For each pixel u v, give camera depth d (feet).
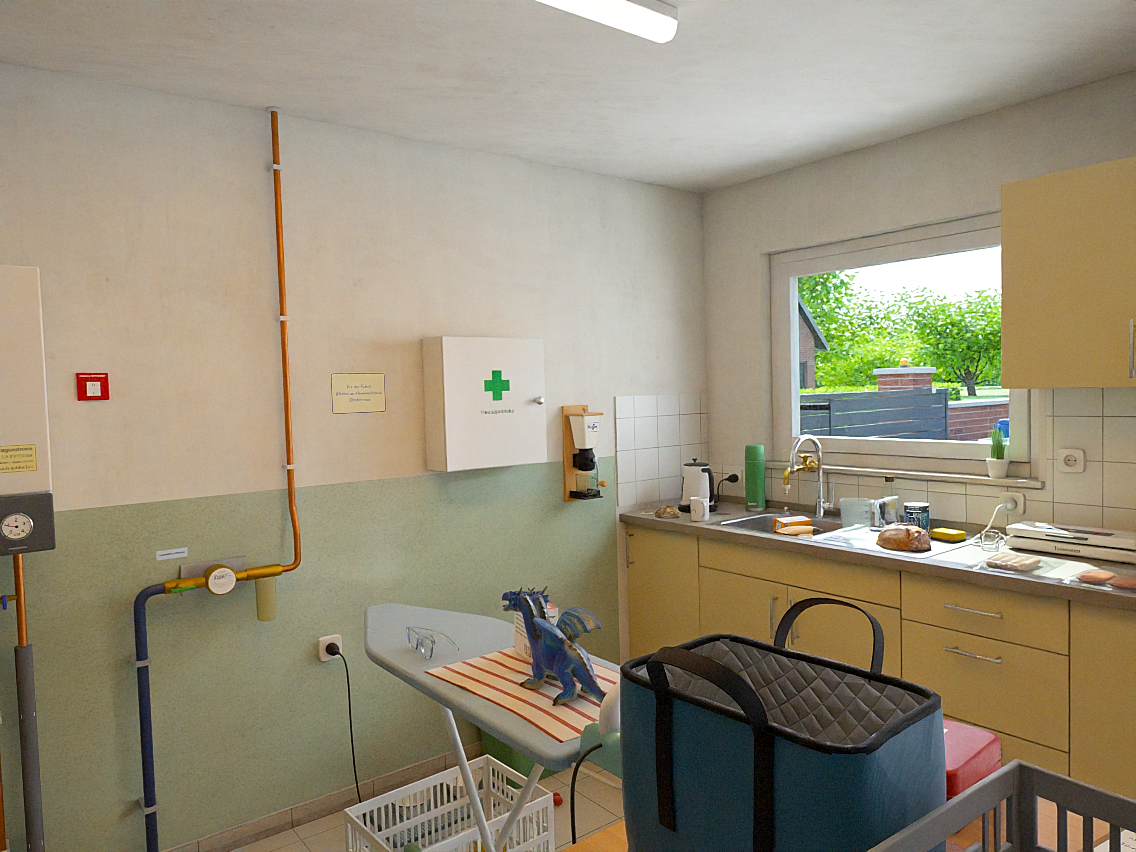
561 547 11.276
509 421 10.057
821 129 9.827
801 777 2.684
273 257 8.731
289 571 8.901
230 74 7.637
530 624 5.384
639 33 6.455
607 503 11.795
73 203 7.569
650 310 12.268
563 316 11.226
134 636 7.955
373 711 9.555
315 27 6.714
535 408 10.303
